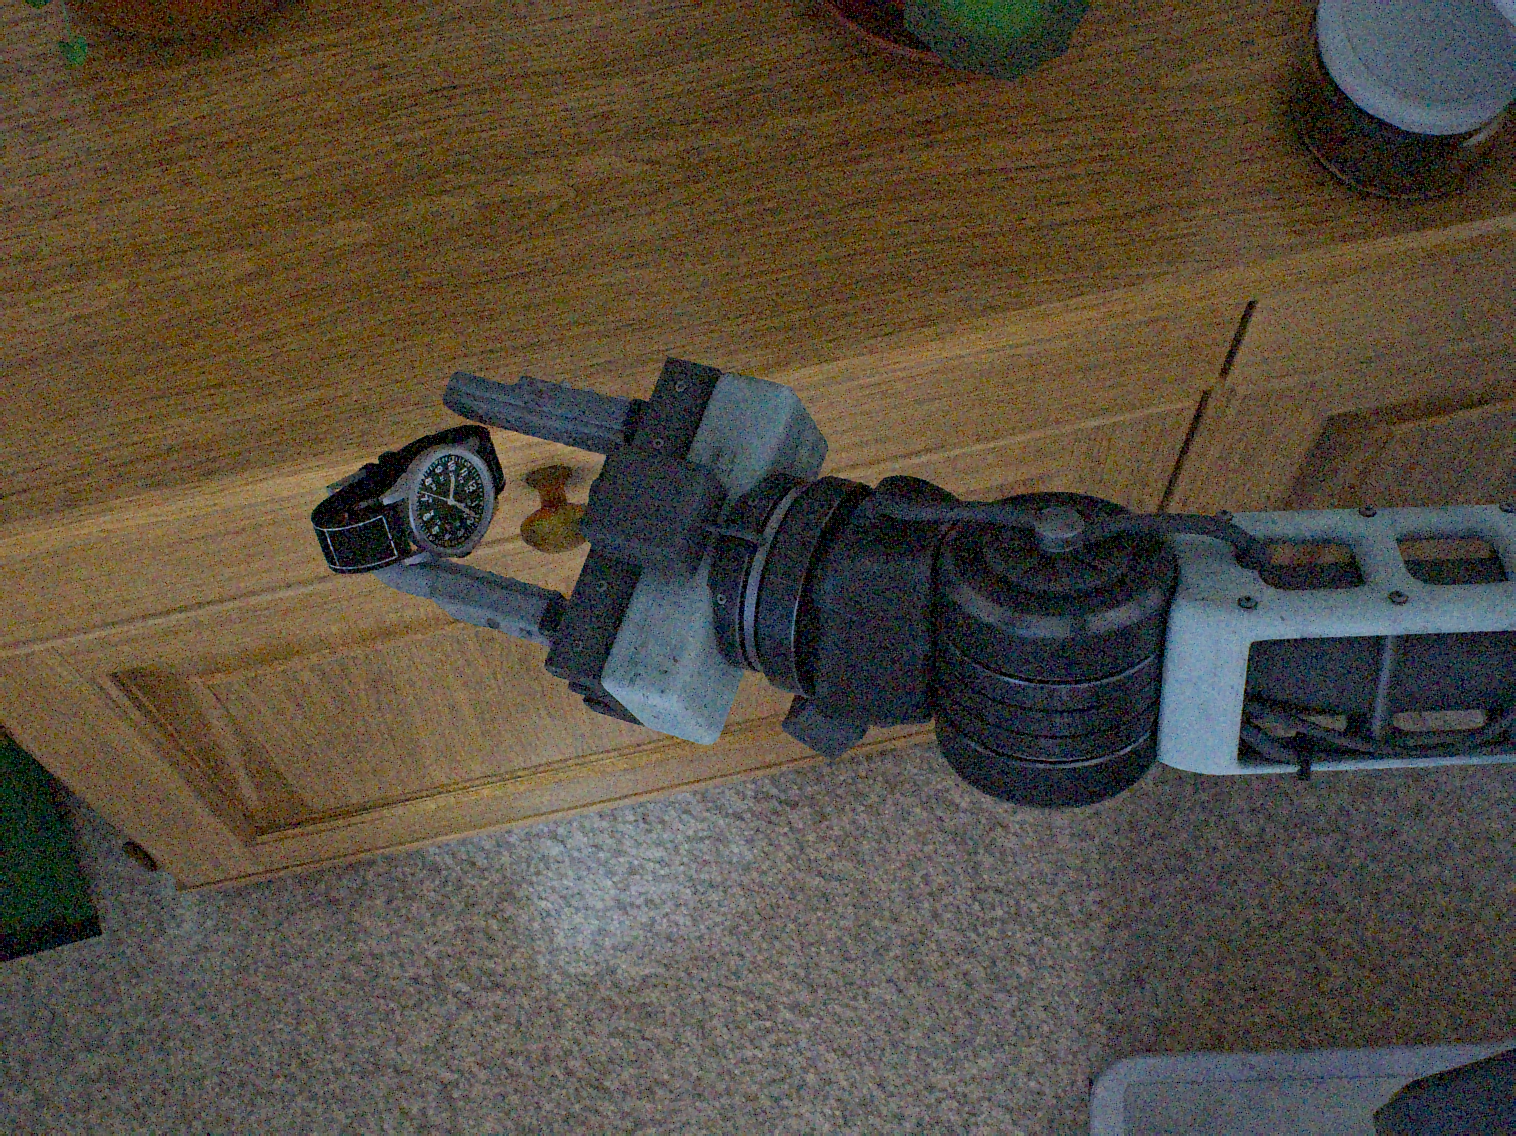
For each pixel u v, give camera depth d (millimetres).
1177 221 925
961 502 721
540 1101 1552
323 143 943
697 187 933
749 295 918
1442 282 1008
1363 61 872
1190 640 708
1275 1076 1388
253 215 933
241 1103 1554
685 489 748
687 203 931
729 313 916
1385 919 1578
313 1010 1573
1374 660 718
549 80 950
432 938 1587
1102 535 717
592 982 1576
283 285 923
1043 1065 1553
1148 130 938
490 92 949
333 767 1327
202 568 1011
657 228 928
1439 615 700
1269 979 1568
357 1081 1557
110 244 931
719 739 1456
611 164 937
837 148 938
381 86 951
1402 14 878
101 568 986
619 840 1606
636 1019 1568
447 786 1445
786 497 758
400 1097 1554
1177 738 731
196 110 949
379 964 1582
